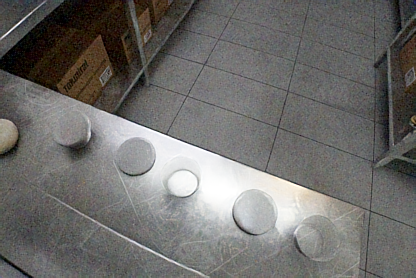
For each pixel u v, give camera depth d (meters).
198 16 2.050
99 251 0.333
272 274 0.325
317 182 1.304
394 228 1.164
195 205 0.378
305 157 1.381
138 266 0.323
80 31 1.221
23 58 1.135
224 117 1.527
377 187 1.276
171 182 0.397
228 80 1.678
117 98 1.366
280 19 2.025
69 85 1.114
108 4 1.475
